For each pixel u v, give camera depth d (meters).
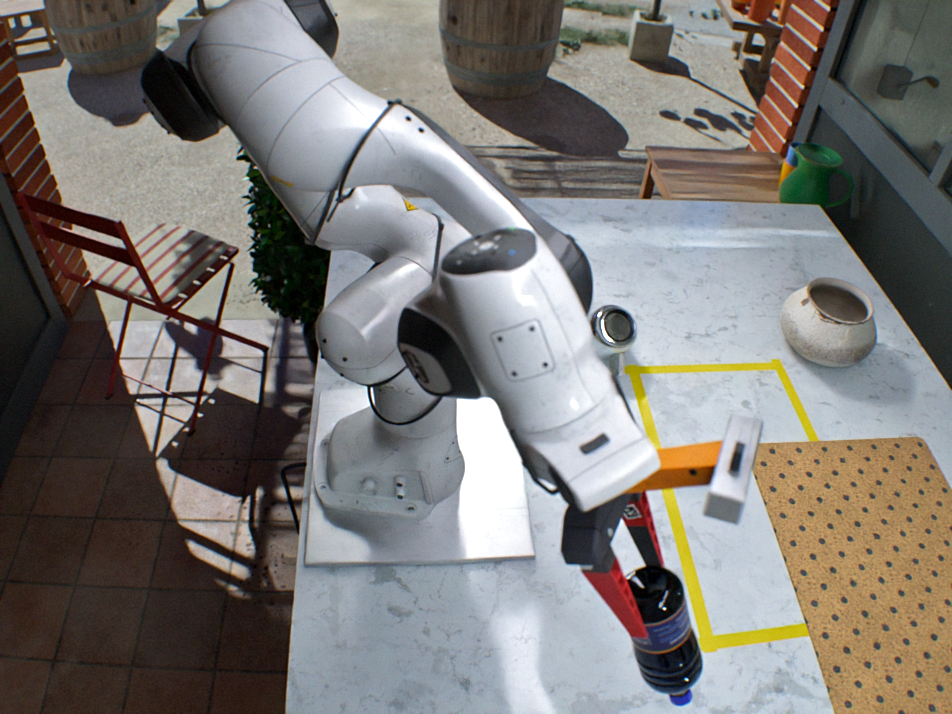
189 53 0.585
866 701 0.794
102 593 1.708
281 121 0.535
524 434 0.490
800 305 1.194
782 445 1.098
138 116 3.674
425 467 0.917
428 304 0.518
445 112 3.800
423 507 0.962
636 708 0.793
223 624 1.683
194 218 2.963
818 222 1.602
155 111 0.641
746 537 0.975
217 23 0.549
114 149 3.397
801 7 1.952
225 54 0.543
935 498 1.028
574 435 0.478
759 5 3.955
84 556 1.780
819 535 0.976
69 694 1.503
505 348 0.456
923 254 1.465
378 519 0.954
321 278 1.966
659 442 1.096
